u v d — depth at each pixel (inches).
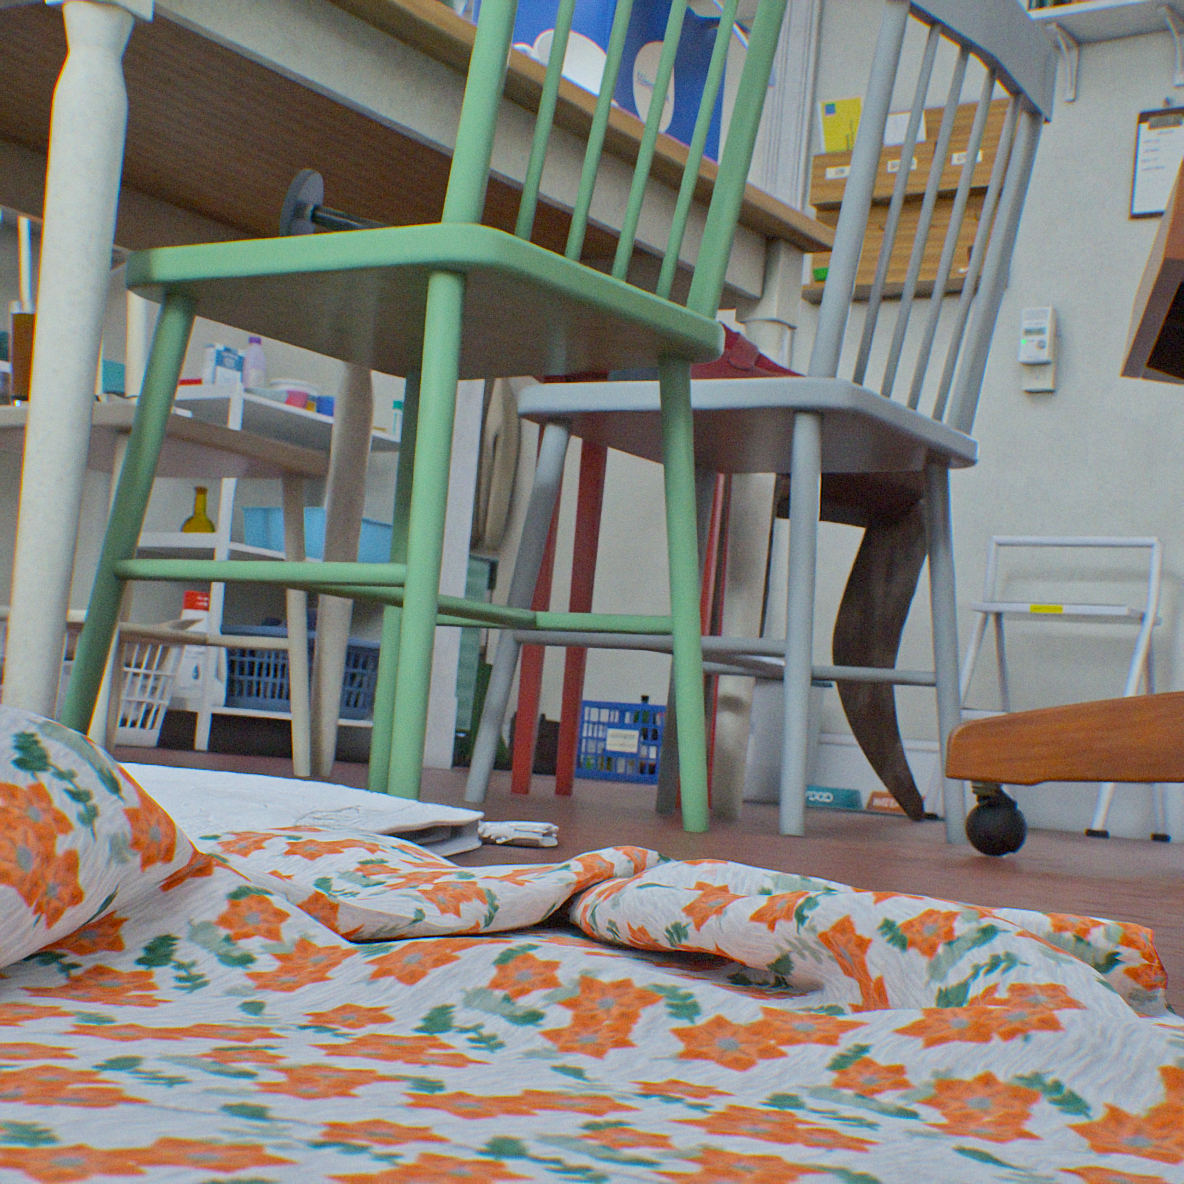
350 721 204.49
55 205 64.24
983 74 185.32
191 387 193.93
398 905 19.72
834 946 17.08
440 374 60.57
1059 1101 12.34
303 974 15.17
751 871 20.96
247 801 33.13
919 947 16.28
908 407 85.45
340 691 114.36
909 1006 16.21
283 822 31.52
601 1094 11.93
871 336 81.11
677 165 89.38
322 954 15.64
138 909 15.85
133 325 120.33
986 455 180.76
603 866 23.43
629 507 290.78
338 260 62.67
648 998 13.98
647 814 89.79
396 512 78.58
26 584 63.43
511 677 85.06
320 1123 10.31
